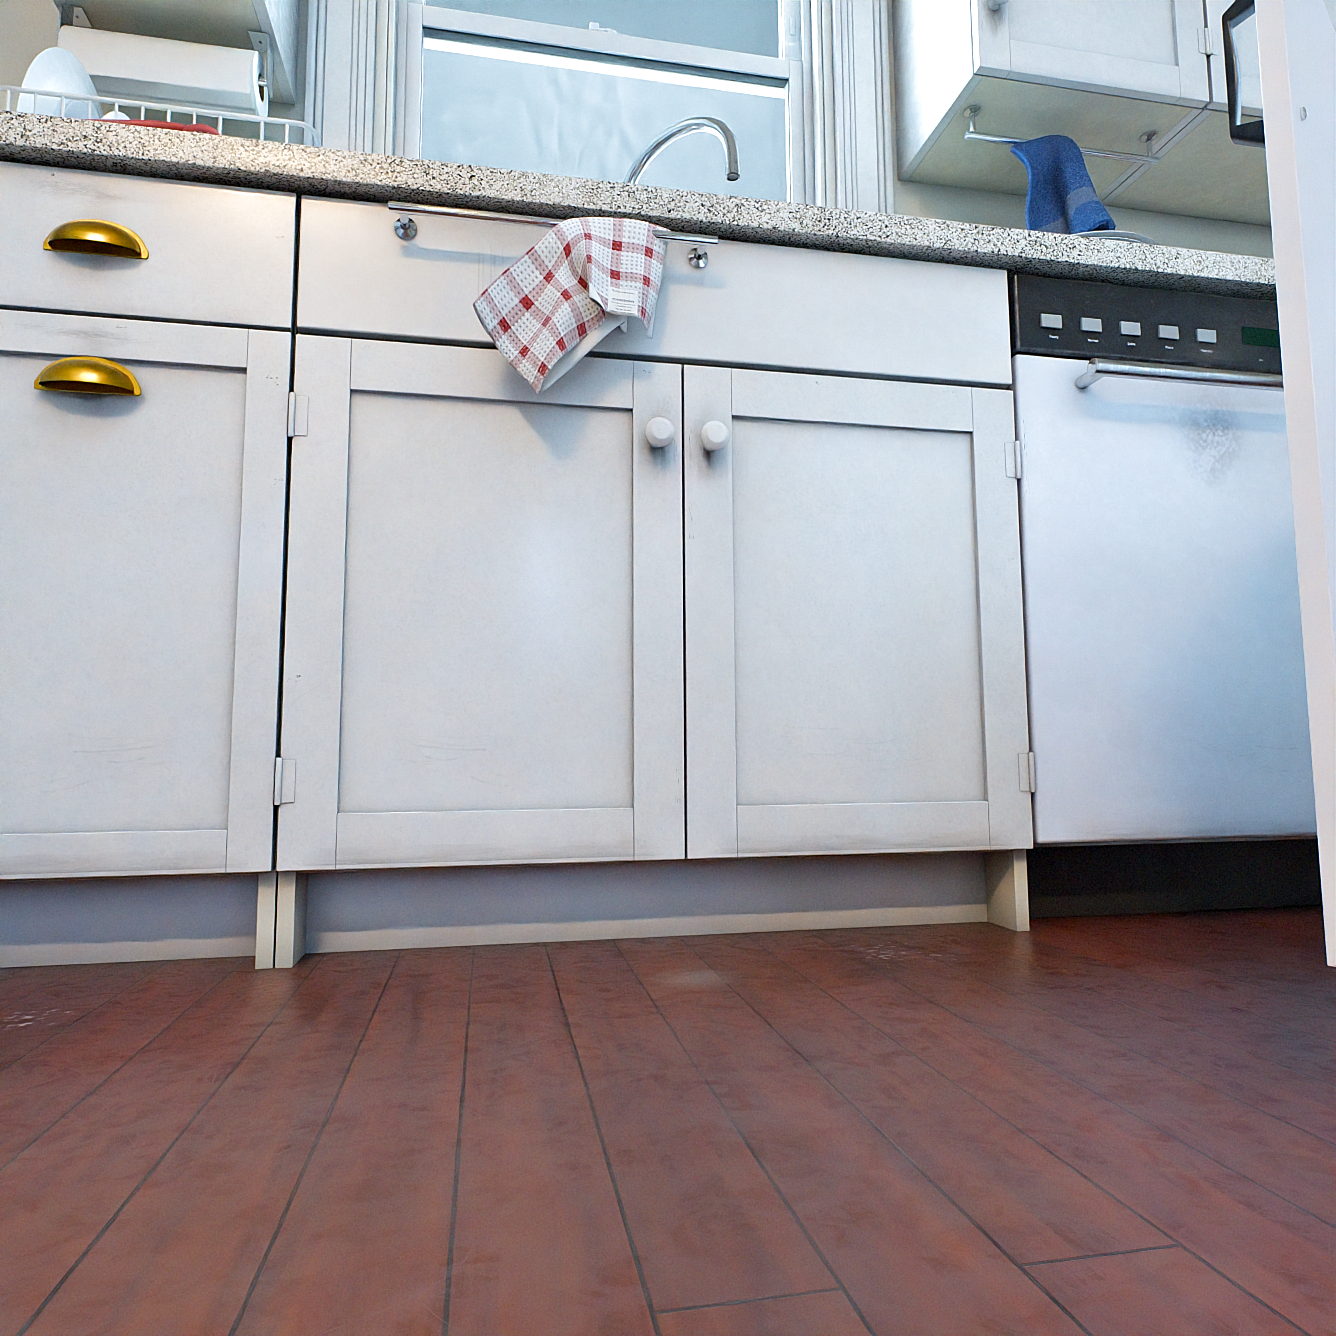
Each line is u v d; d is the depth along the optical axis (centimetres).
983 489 118.7
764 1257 41.7
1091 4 164.8
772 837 108.6
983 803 114.4
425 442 105.9
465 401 107.3
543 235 110.4
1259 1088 61.9
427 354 106.2
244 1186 48.8
